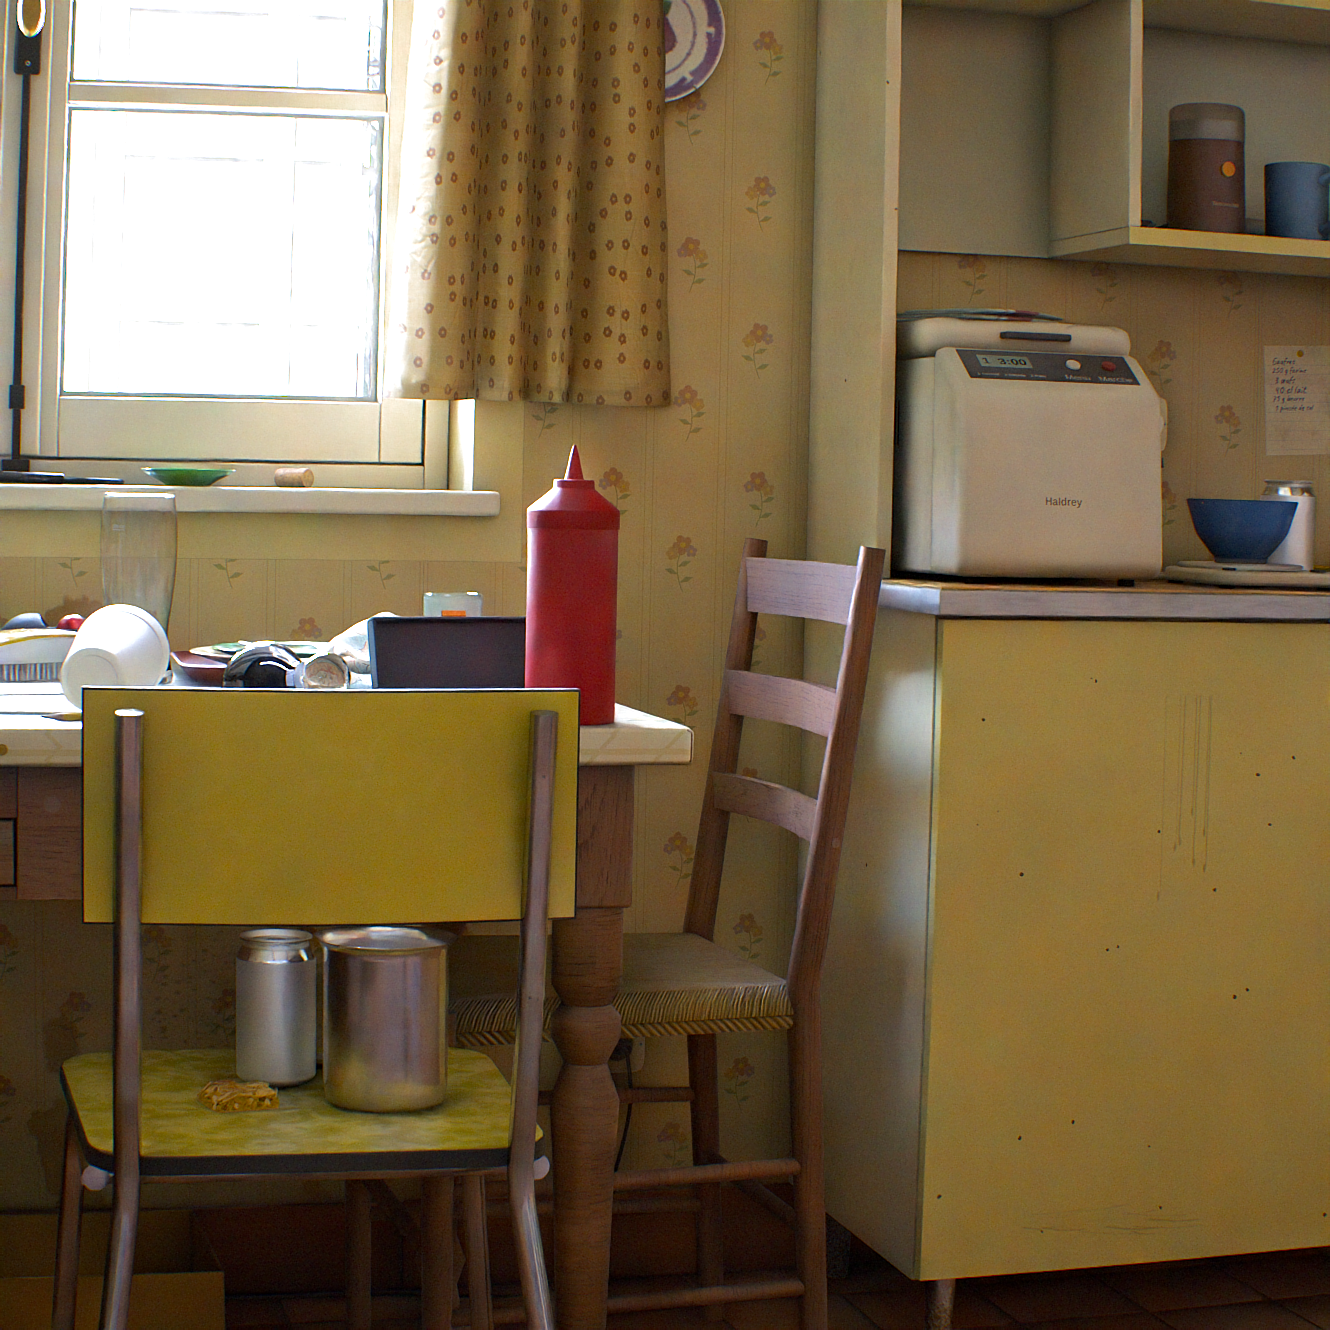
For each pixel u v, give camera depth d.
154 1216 2.977
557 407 3.131
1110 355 2.961
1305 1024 2.938
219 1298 2.755
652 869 3.199
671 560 3.179
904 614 2.897
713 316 3.172
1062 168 3.218
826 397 3.148
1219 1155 2.921
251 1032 2.183
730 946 3.231
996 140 3.237
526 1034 1.977
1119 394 2.895
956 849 2.812
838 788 2.681
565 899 1.977
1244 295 3.352
